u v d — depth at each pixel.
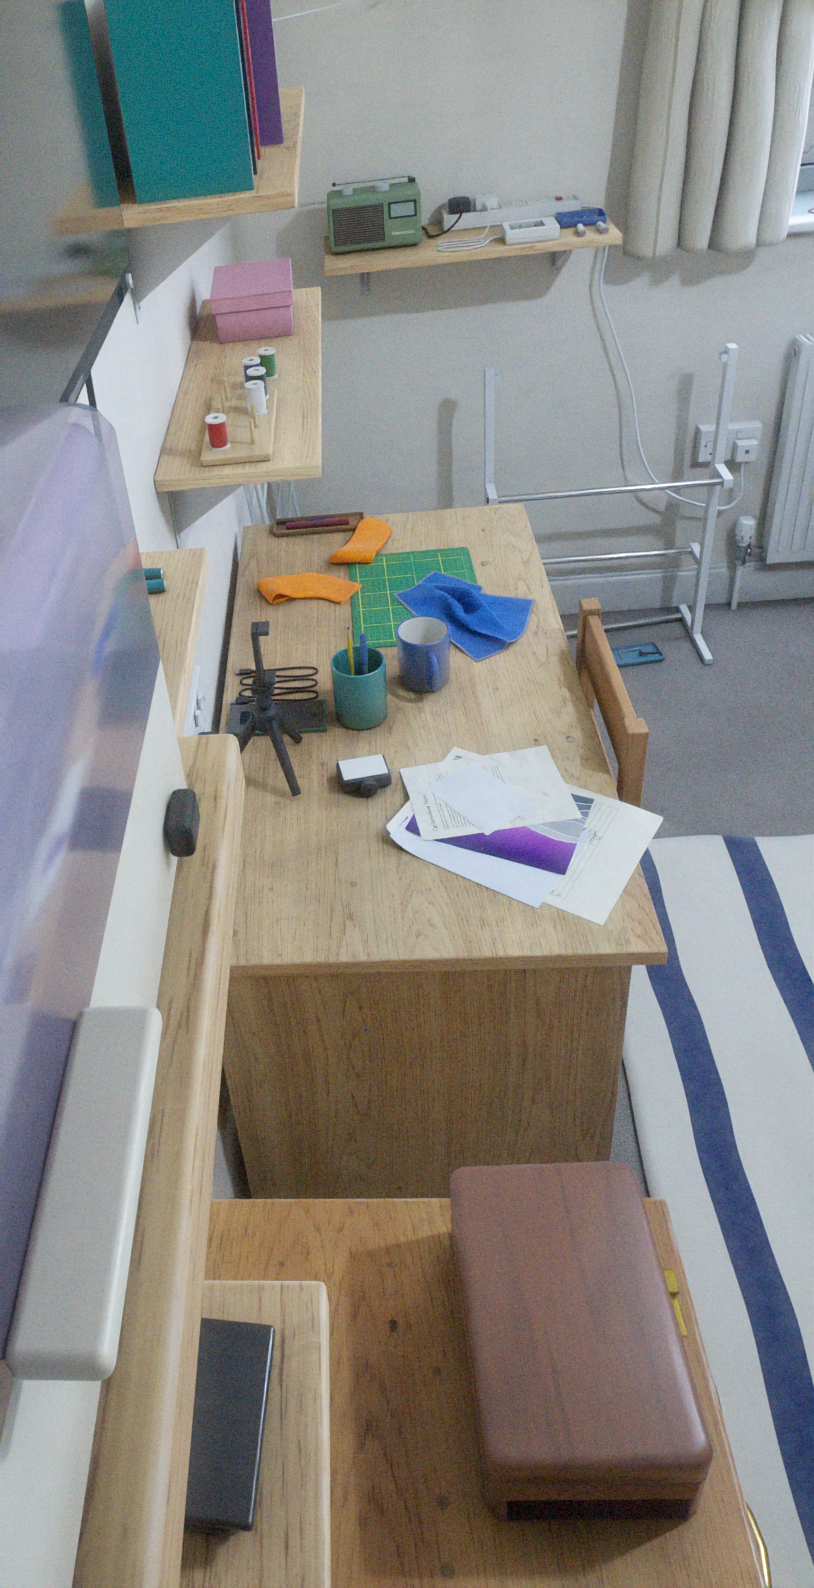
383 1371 0.833
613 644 2.970
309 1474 0.413
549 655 1.738
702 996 2.042
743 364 2.694
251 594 2.004
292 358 1.666
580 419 2.802
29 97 0.667
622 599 3.076
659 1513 0.729
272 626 1.909
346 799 1.528
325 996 1.356
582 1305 0.765
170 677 0.813
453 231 2.479
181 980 0.234
